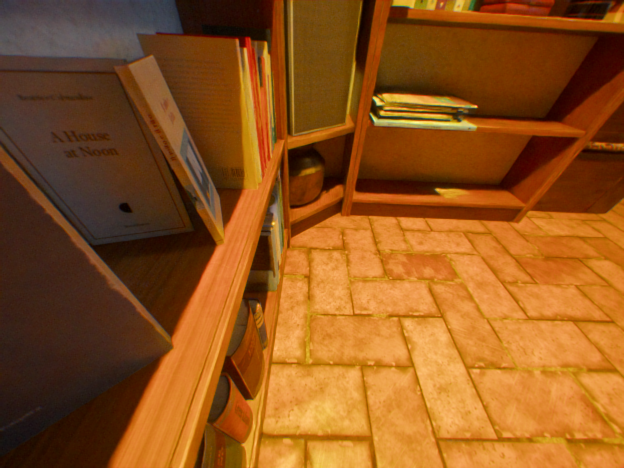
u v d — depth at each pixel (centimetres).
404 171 108.3
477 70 81.6
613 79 71.3
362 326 62.8
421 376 53.9
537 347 60.6
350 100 88.1
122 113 19.3
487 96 87.1
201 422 15.3
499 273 80.4
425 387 52.2
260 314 39.3
